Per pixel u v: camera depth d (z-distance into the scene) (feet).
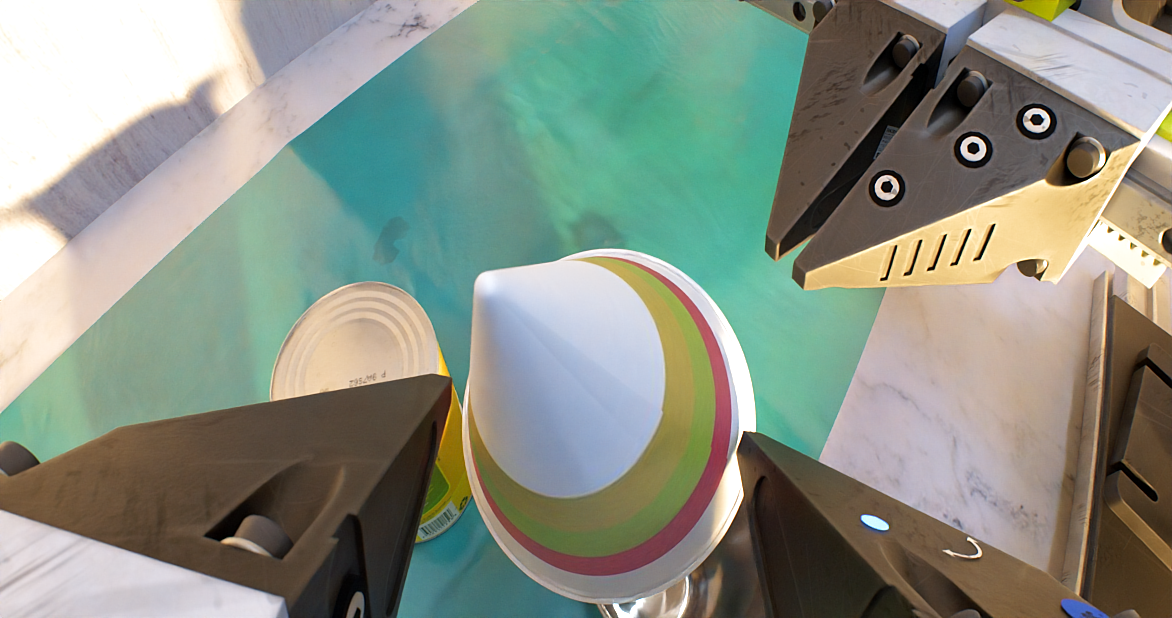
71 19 0.978
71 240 1.173
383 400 0.254
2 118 0.939
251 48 1.398
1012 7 0.357
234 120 1.399
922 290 1.187
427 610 0.830
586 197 1.271
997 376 1.079
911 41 0.378
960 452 0.991
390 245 1.176
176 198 1.250
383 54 1.544
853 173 0.391
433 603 0.836
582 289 0.168
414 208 1.239
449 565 0.868
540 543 0.286
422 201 1.251
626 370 0.183
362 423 0.221
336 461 0.184
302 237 1.191
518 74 1.492
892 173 0.351
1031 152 0.303
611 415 0.181
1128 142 0.271
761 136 1.406
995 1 0.368
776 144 1.394
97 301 1.087
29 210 1.059
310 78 1.489
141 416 0.954
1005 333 1.137
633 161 1.335
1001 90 0.326
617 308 0.188
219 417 0.188
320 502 0.167
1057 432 1.013
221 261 1.152
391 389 0.272
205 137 1.364
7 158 0.977
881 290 1.178
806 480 0.265
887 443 1.000
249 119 1.400
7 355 1.003
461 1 1.693
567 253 1.190
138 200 1.245
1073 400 1.052
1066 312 1.175
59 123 1.044
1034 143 0.303
